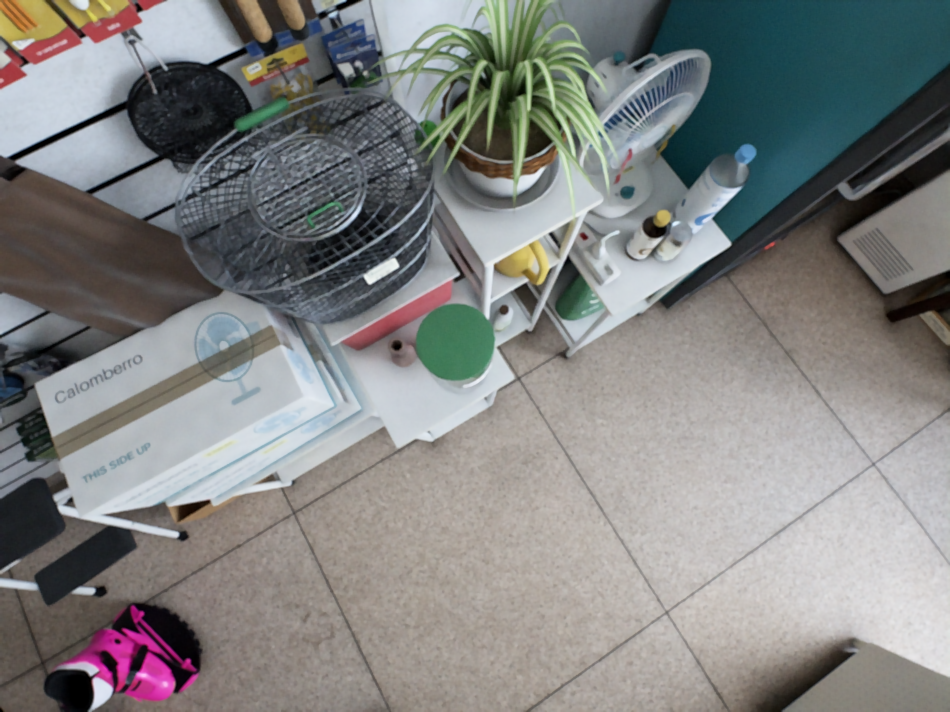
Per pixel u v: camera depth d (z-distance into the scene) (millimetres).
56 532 1226
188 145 767
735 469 1727
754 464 1731
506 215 860
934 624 1597
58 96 619
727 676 1560
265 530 1671
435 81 995
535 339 1848
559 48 668
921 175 1866
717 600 1617
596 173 1092
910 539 1667
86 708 1168
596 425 1766
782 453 1741
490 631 1593
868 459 1736
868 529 1675
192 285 842
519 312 1729
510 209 829
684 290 1662
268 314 919
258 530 1671
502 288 1116
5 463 1368
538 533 1671
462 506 1694
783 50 922
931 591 1624
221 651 1576
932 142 795
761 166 1107
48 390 868
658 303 1886
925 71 738
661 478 1719
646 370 1818
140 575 1633
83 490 824
